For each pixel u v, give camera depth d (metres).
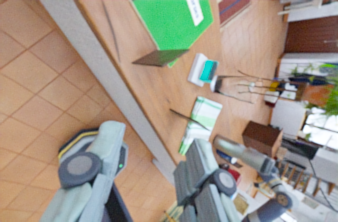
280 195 0.588
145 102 0.361
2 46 0.777
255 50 2.846
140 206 1.971
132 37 0.292
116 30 0.269
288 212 7.984
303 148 5.018
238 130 3.600
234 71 2.544
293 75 3.887
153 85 0.361
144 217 2.110
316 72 3.396
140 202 1.944
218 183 0.073
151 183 1.975
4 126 0.875
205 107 0.514
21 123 0.921
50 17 0.802
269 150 3.515
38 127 0.984
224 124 0.710
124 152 1.216
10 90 0.846
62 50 0.944
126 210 0.841
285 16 3.256
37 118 0.966
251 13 2.327
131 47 0.297
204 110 0.522
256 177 7.383
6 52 0.793
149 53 0.321
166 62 0.226
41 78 0.918
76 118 1.122
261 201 8.749
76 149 0.955
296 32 3.562
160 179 2.083
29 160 1.007
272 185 0.626
